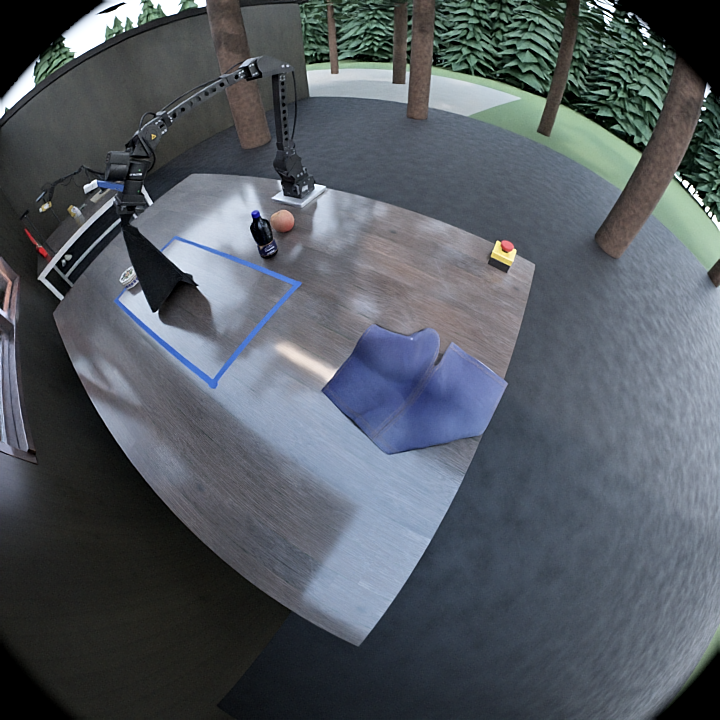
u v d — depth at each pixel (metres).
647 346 1.528
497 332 0.661
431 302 0.702
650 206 1.256
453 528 1.154
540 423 1.341
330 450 0.556
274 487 0.525
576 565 0.986
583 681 0.552
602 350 1.520
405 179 2.366
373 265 0.762
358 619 0.409
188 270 0.802
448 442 0.555
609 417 1.321
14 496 0.211
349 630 0.398
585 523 1.081
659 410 1.300
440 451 0.548
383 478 0.530
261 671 0.819
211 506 0.506
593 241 2.055
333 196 0.934
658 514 0.993
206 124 3.483
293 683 0.794
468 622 0.937
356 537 0.483
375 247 0.795
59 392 0.721
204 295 0.746
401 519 0.495
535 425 1.339
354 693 0.771
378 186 2.301
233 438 0.569
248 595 0.675
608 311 1.666
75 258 2.400
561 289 1.743
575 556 1.010
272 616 0.634
